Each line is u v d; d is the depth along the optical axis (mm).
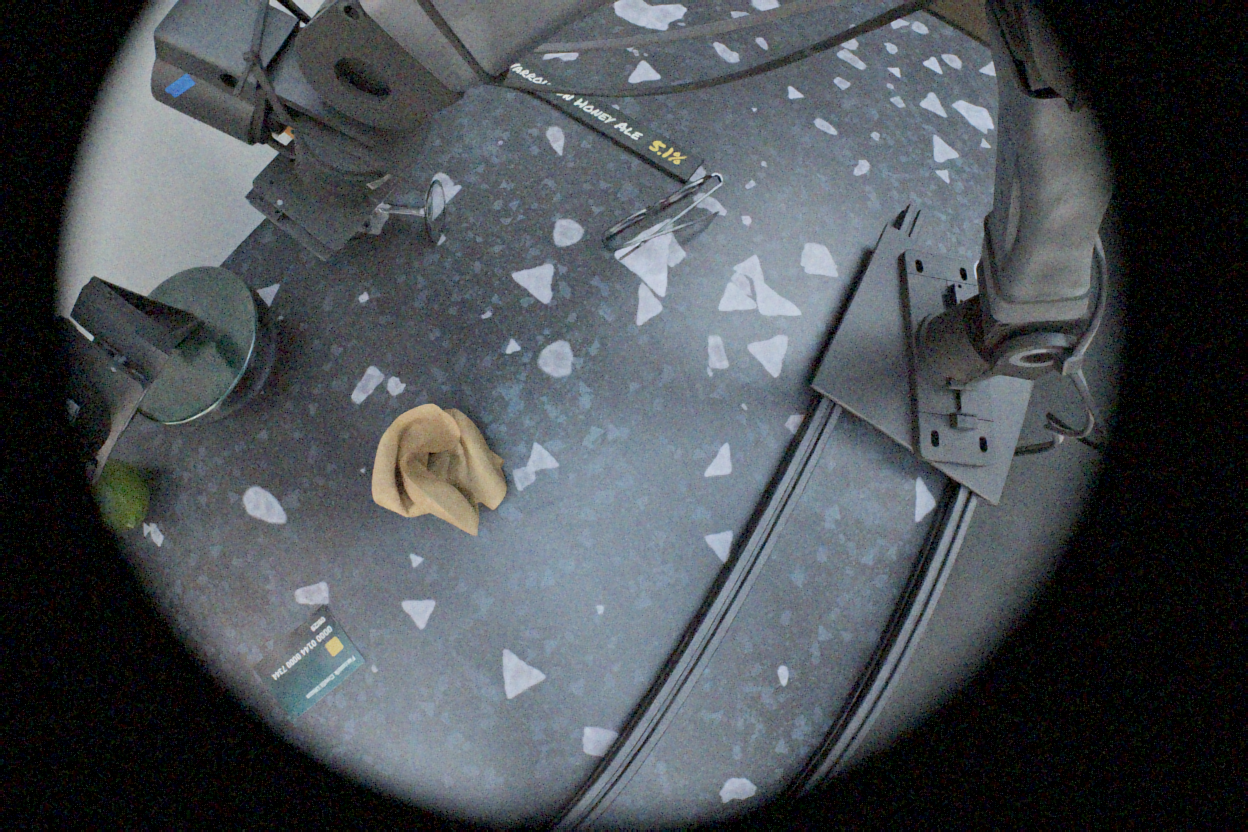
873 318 397
